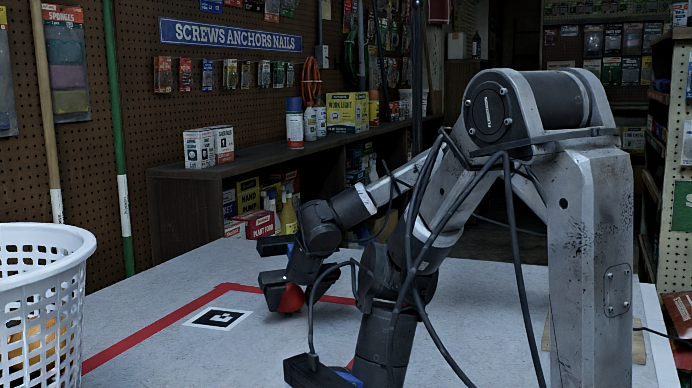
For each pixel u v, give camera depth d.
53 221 1.562
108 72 1.715
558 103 0.445
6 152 1.493
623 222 0.428
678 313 1.814
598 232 0.416
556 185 0.429
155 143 2.007
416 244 0.583
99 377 0.953
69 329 0.637
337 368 0.712
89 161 1.744
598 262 0.418
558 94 0.447
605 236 0.419
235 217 2.165
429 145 4.818
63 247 0.741
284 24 2.806
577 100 0.456
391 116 3.855
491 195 6.183
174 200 1.944
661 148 2.015
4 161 1.489
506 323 1.130
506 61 7.904
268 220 2.229
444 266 1.478
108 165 1.814
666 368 0.951
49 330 0.604
